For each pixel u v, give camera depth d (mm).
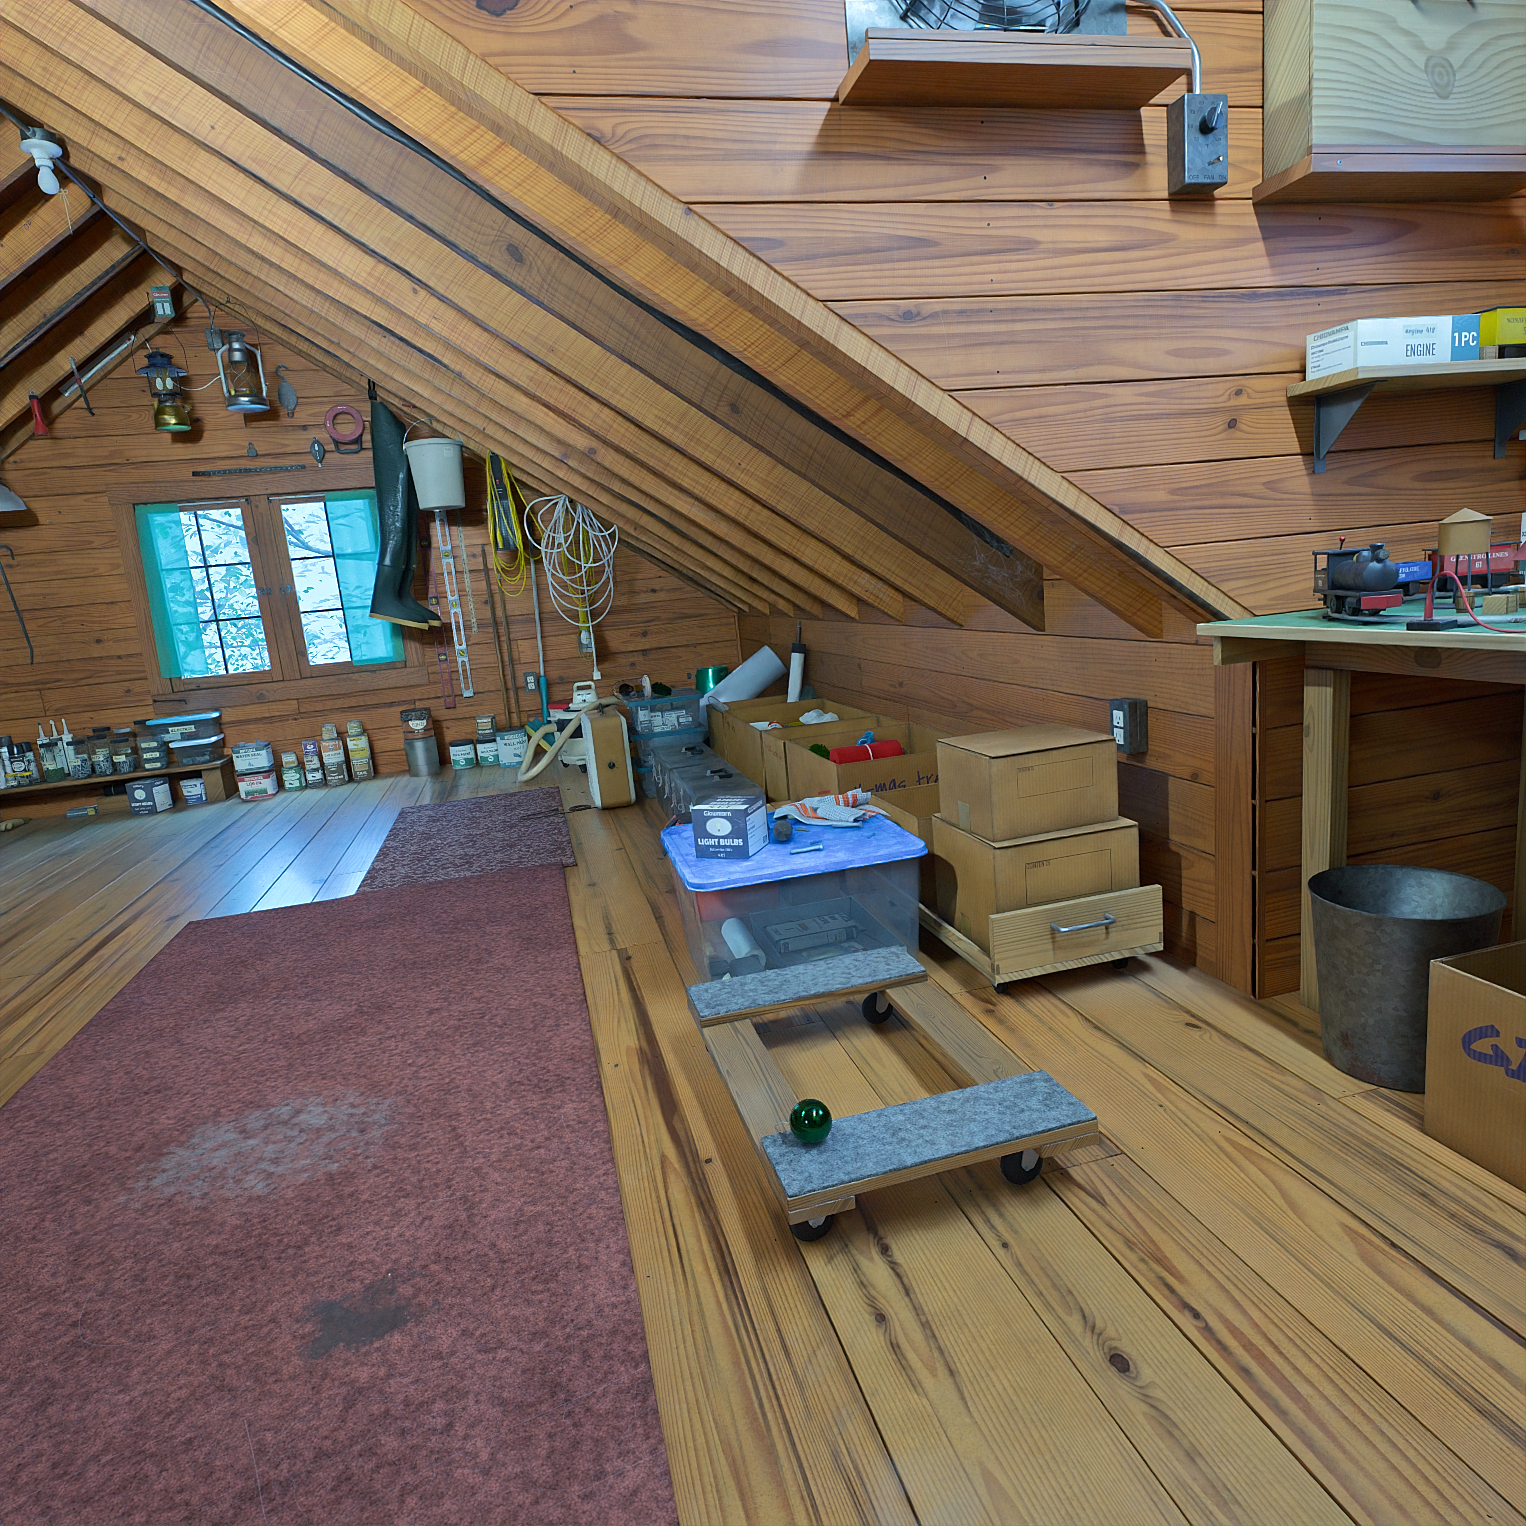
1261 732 1784
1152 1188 1368
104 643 5115
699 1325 1196
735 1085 1558
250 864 3724
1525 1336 1066
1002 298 1534
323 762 5473
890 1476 974
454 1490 998
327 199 2327
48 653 5060
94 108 2567
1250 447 1685
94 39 2168
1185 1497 924
